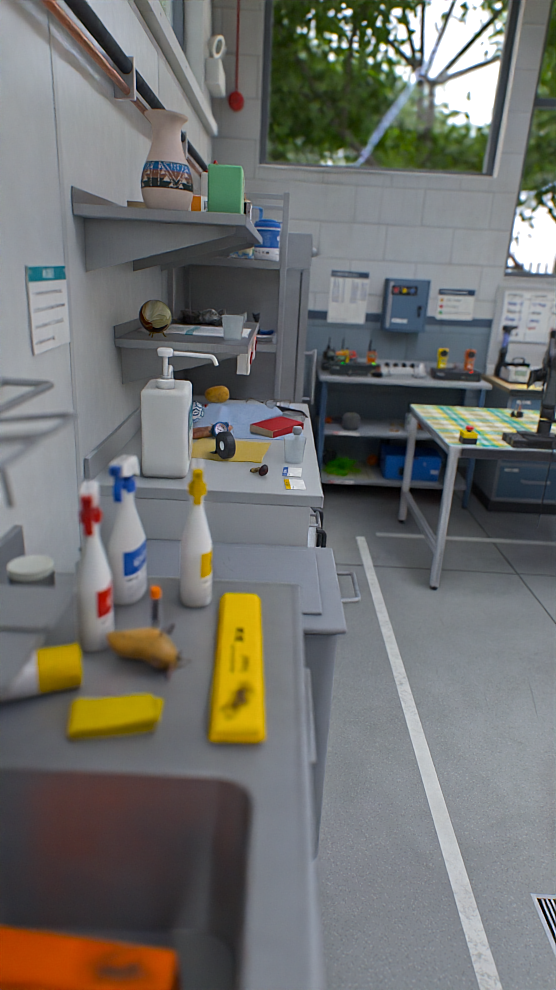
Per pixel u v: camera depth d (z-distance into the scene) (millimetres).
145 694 908
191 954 836
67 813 810
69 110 1457
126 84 1759
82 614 1000
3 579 1171
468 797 1973
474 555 3688
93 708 876
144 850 826
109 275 1842
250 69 4035
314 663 1378
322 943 1529
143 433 1721
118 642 992
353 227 4320
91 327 1691
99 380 1790
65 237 1457
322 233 4332
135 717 862
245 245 2567
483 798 1973
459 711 2355
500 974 1491
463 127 9377
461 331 4534
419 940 1550
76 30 1346
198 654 1033
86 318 1645
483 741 2212
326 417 4502
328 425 4400
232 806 798
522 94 4070
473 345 4564
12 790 801
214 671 975
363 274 4400
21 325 1239
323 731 1444
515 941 1564
